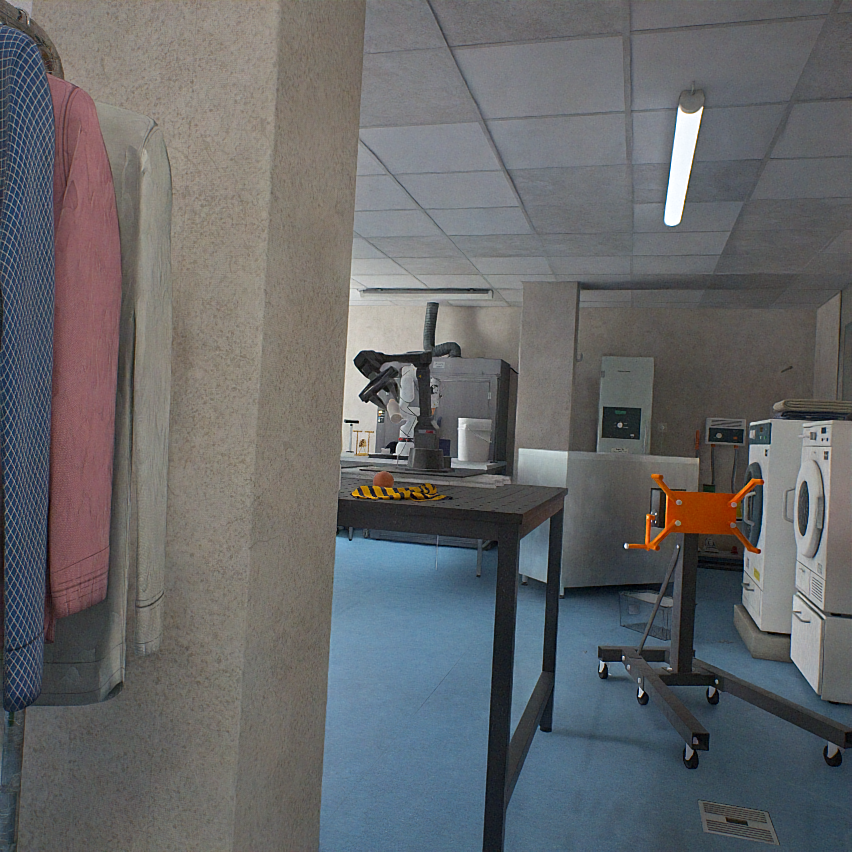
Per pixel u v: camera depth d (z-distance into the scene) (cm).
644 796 232.6
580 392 747.4
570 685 334.2
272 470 116.1
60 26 121.8
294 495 124.1
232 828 109.8
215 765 110.6
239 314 111.7
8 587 67.7
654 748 269.9
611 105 297.7
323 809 214.0
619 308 739.8
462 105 305.1
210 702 111.1
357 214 468.4
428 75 281.1
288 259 117.8
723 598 547.3
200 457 112.7
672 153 329.7
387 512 187.7
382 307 805.2
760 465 423.1
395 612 450.9
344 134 136.9
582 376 747.4
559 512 280.1
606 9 231.9
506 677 179.3
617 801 228.4
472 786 233.0
